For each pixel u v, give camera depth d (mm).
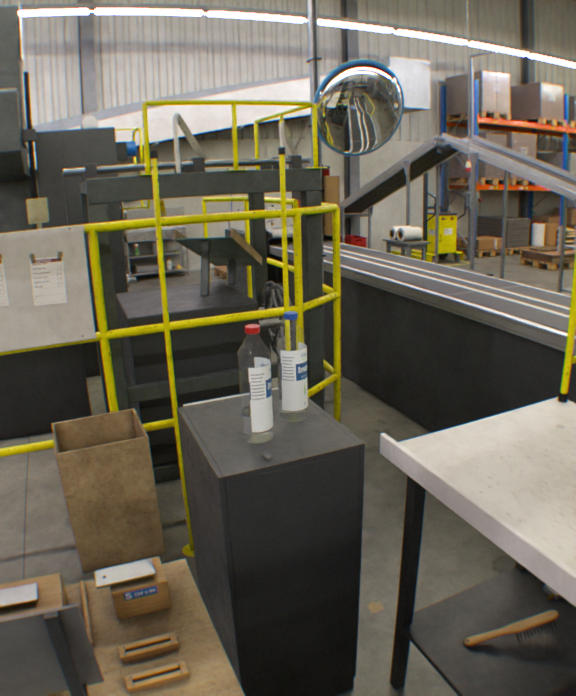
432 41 10881
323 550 1479
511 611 1632
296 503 1397
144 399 2854
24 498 2908
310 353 3164
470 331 3097
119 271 4681
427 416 3614
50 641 718
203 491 1493
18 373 3545
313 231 2971
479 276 3842
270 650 1509
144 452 2308
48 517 2738
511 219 11302
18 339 2319
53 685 770
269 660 1520
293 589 1475
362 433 3647
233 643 1487
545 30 12013
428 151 7284
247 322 3086
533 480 1281
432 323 3425
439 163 7878
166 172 9510
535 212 13283
